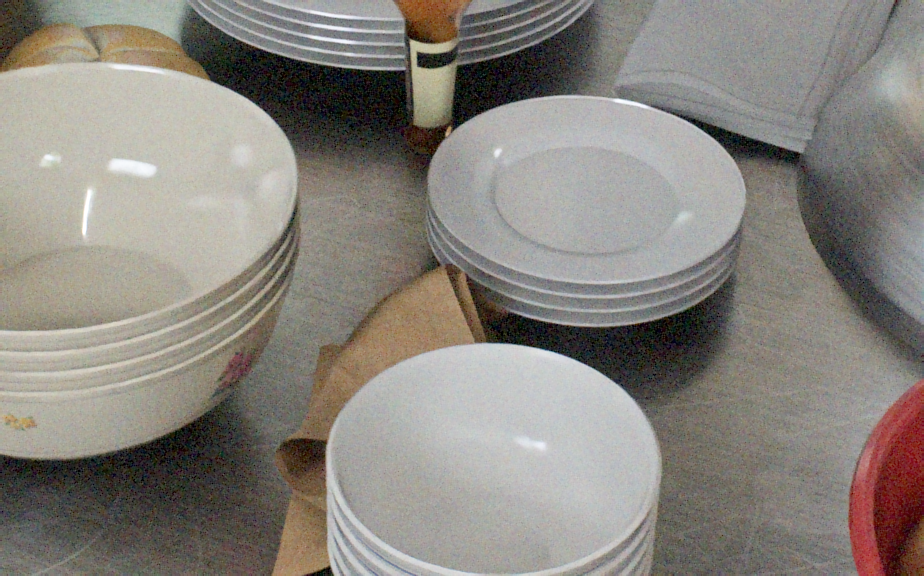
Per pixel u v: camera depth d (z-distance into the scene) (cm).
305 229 91.2
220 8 103.4
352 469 66.5
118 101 83.8
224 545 73.5
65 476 76.3
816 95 101.7
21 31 105.8
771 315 87.1
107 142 84.2
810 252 91.4
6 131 82.9
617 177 90.8
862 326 86.7
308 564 71.8
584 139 93.1
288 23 101.0
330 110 100.3
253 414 79.9
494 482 70.0
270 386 81.5
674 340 85.3
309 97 101.3
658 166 91.6
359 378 80.1
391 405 68.6
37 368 68.6
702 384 82.8
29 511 74.5
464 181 89.0
